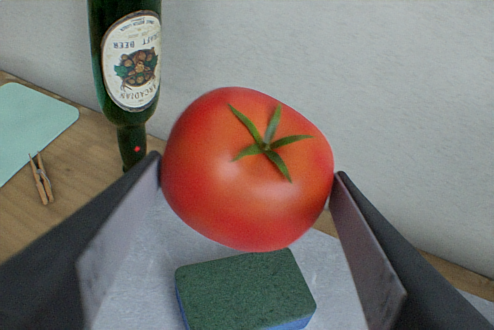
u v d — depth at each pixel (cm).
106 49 28.1
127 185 11.8
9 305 5.8
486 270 36.7
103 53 28.4
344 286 34.4
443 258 38.4
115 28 26.8
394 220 38.4
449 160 31.7
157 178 15.1
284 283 30.4
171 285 32.6
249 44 33.6
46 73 48.5
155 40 29.5
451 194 33.6
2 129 43.1
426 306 7.3
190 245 35.7
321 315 32.2
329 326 31.5
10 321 5.4
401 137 32.6
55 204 37.2
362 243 11.1
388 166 35.0
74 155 42.3
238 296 29.2
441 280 8.2
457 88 27.7
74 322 7.5
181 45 36.7
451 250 37.3
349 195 13.3
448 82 27.8
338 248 37.3
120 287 31.7
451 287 8.0
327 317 32.1
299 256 36.3
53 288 6.7
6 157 40.1
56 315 6.6
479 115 28.1
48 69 47.8
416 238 38.5
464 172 31.6
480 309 33.5
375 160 35.2
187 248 35.5
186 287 29.2
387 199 37.2
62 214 36.5
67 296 7.2
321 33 30.2
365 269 10.5
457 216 34.6
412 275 8.4
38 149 41.6
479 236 34.7
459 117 29.0
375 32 28.2
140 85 30.9
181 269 30.2
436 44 26.5
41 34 44.3
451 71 27.2
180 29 35.6
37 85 51.1
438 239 37.3
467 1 23.4
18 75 52.0
